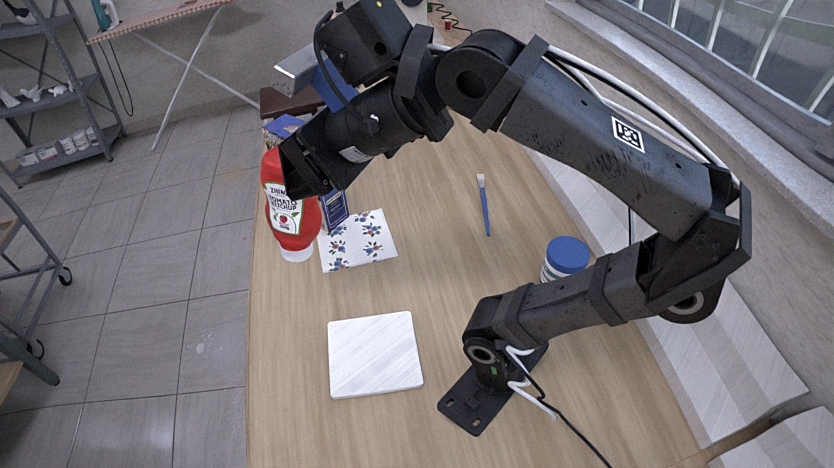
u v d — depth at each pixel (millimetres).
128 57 2481
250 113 2868
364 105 379
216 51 2656
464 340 555
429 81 354
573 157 313
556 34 1045
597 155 302
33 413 1322
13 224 1455
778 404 449
